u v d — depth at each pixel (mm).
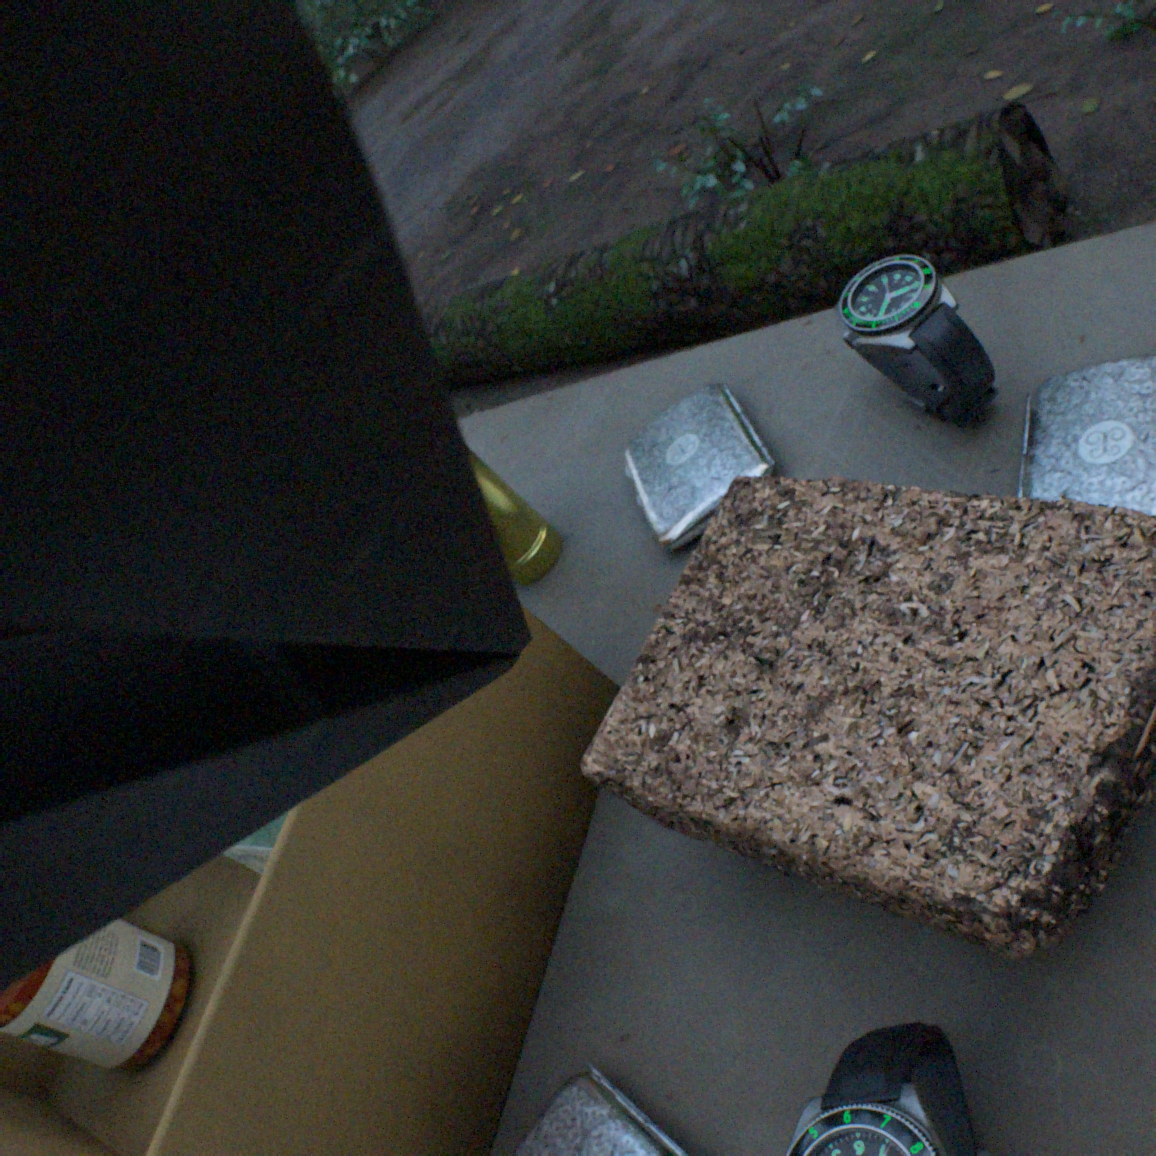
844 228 1881
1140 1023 231
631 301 2350
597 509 528
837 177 1906
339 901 305
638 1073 317
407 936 323
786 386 485
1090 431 327
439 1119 318
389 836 324
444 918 335
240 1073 269
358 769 320
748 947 320
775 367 500
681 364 559
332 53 9509
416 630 55
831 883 263
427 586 52
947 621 256
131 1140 456
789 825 252
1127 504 302
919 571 271
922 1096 203
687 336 2373
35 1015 436
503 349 2785
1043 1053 242
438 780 344
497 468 626
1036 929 219
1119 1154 217
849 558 289
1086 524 246
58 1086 529
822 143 2616
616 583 480
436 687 65
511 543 506
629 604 465
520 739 377
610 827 391
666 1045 317
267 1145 271
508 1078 344
